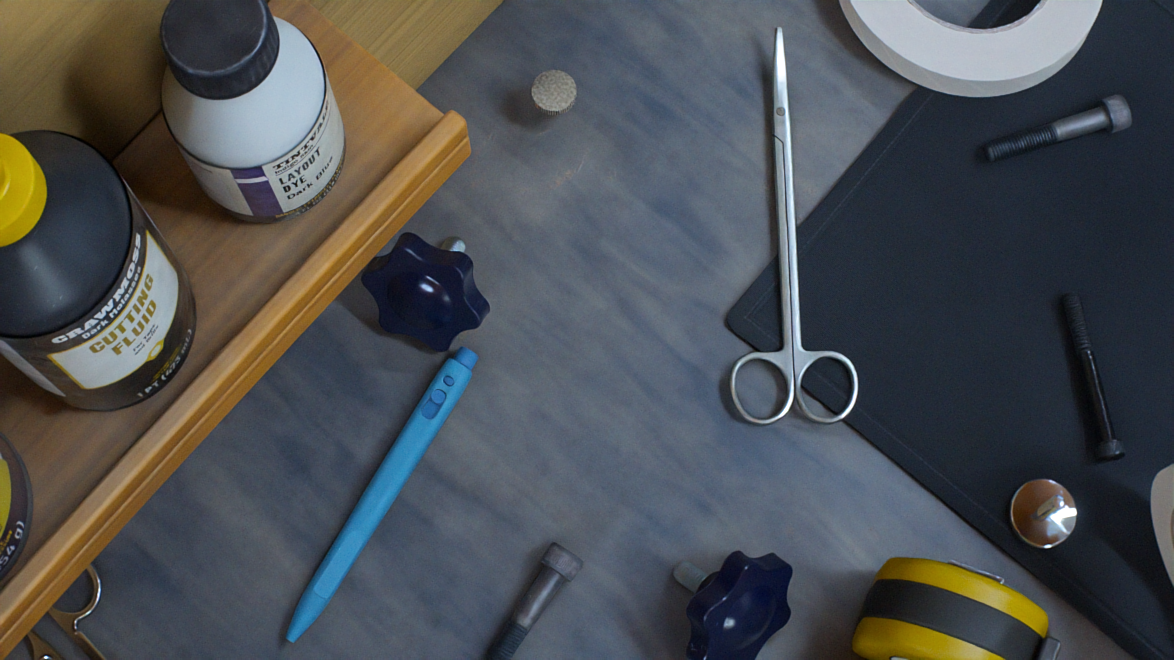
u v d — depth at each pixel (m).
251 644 0.786
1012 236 0.826
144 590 0.793
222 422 0.812
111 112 0.619
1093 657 0.779
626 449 0.806
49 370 0.557
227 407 0.630
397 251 0.784
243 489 0.804
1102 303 0.817
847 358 0.810
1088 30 0.831
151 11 0.593
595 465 0.805
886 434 0.804
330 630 0.788
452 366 0.804
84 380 0.571
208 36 0.535
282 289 0.614
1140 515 0.792
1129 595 0.783
